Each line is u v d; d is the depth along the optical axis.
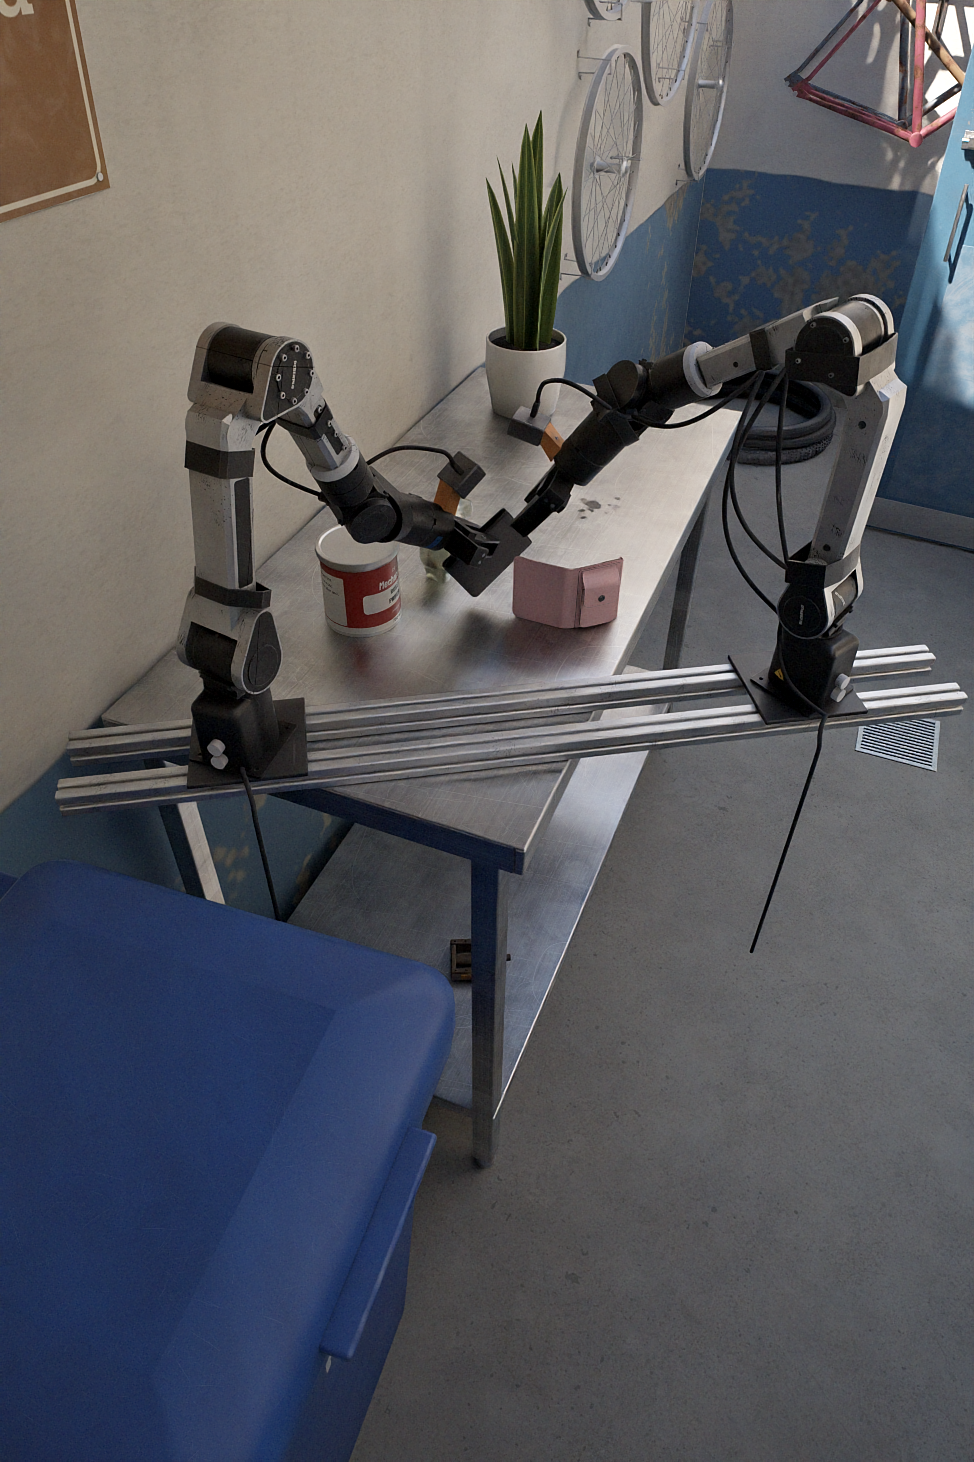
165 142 1.004
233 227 1.150
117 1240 0.680
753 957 1.924
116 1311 0.644
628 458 1.669
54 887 0.929
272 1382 0.628
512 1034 1.570
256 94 1.117
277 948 0.883
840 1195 1.568
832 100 3.060
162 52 0.961
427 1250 1.501
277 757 1.047
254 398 0.835
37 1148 0.729
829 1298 1.448
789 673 1.113
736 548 3.089
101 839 1.231
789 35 3.189
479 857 1.038
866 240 3.506
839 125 3.305
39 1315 0.640
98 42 0.882
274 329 1.290
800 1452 1.294
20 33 0.797
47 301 0.920
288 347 0.833
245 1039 0.804
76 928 0.885
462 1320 1.425
